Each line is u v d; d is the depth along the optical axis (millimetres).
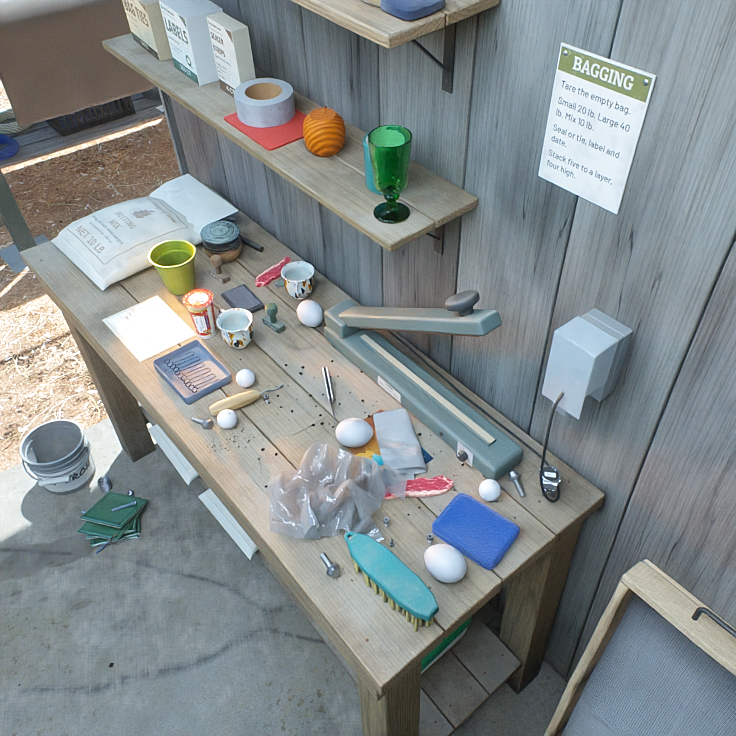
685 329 1137
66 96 3232
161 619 2237
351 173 1428
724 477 1223
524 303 1399
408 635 1268
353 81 1499
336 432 1533
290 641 2173
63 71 3177
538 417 1540
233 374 1723
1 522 2502
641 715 1803
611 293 1216
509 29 1135
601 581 1655
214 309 1892
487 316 1284
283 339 1804
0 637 2228
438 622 1284
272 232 2152
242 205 2230
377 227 1298
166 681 2111
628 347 1245
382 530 1412
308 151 1491
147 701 2078
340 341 1720
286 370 1727
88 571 2359
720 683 1446
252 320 1737
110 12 3176
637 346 1228
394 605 1288
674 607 1402
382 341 1708
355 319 1642
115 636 2208
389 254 1697
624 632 1683
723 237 1018
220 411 1614
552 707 2034
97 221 2024
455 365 1700
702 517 1308
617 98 1039
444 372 1707
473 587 1326
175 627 2217
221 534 2431
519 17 1112
